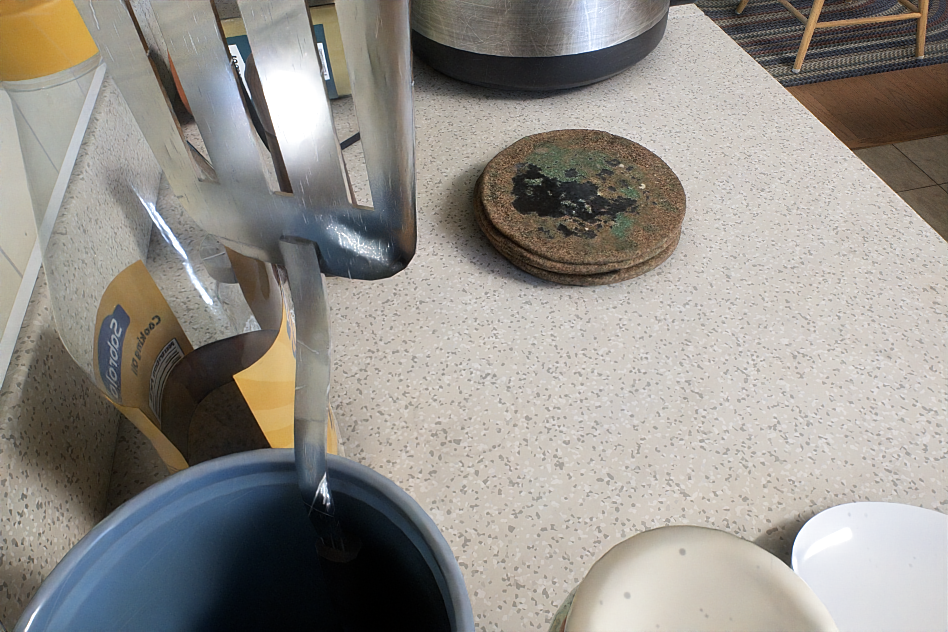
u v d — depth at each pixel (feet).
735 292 1.541
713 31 2.418
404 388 1.399
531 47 1.982
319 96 0.415
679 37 2.396
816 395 1.341
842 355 1.405
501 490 1.233
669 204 1.625
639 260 1.529
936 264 1.573
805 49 7.784
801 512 1.176
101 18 0.422
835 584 1.062
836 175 1.818
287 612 0.969
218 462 0.679
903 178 6.521
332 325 1.528
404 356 1.457
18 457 0.996
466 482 1.247
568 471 1.253
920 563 1.092
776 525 1.163
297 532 0.802
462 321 1.518
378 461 1.285
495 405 1.360
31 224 1.240
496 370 1.420
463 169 1.910
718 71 2.222
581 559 1.139
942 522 1.119
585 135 1.823
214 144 0.475
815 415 1.309
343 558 0.732
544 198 1.652
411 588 0.840
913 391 1.336
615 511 1.195
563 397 1.366
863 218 1.695
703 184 1.816
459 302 1.559
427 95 2.196
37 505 1.020
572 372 1.408
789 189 1.786
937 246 1.614
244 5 0.384
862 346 1.419
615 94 2.149
